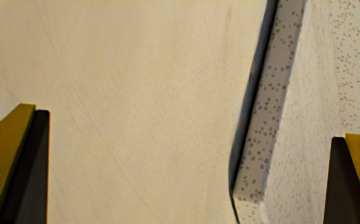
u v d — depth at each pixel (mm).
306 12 374
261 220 351
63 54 214
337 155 144
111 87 240
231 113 339
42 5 203
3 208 119
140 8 252
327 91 428
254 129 354
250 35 350
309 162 409
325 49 415
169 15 272
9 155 128
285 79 361
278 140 354
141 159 264
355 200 131
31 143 135
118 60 243
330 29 420
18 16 194
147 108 264
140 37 254
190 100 297
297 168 389
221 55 321
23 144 135
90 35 226
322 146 431
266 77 362
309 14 379
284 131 361
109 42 236
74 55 219
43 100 208
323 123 428
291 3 374
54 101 212
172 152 287
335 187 144
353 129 473
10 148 130
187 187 303
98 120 235
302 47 374
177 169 292
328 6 414
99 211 242
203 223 322
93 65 229
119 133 248
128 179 257
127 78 249
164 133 279
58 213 220
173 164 289
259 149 350
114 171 248
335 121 453
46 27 205
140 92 258
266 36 371
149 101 265
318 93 411
